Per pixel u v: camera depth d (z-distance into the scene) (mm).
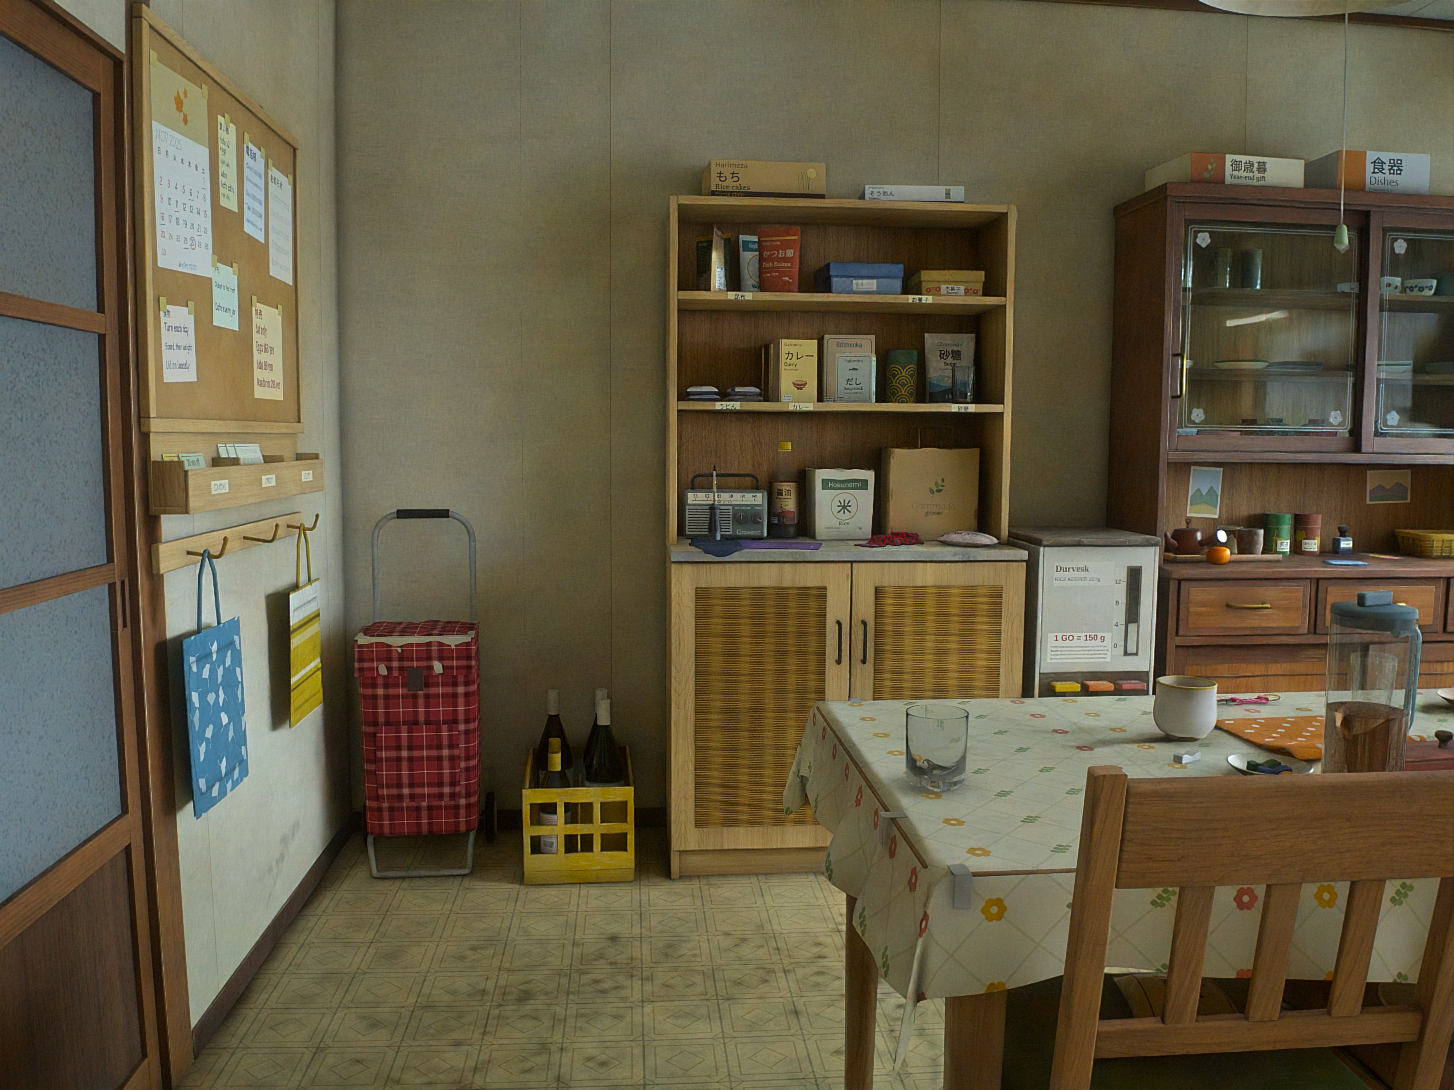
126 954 1815
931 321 3222
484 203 3102
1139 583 2906
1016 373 3266
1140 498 3097
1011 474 3295
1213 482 3334
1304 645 3002
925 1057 2068
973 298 2963
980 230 3184
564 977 2377
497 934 2582
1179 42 3207
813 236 3172
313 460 2611
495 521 3191
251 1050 2060
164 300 1887
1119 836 1004
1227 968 1153
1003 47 3170
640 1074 2009
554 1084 1973
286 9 2583
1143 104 3217
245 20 2305
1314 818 1012
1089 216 3237
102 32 1665
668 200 3141
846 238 3180
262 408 2418
